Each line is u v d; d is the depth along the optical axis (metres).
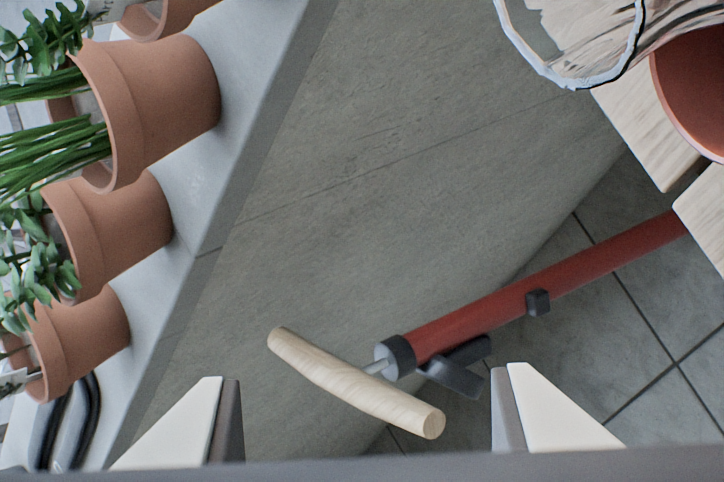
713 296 1.836
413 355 1.361
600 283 2.015
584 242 2.011
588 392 2.131
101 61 1.077
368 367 1.355
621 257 1.493
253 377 1.844
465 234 1.799
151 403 1.693
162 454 0.152
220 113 1.149
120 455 1.760
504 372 0.172
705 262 1.825
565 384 2.172
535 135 1.595
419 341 1.371
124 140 1.078
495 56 1.315
